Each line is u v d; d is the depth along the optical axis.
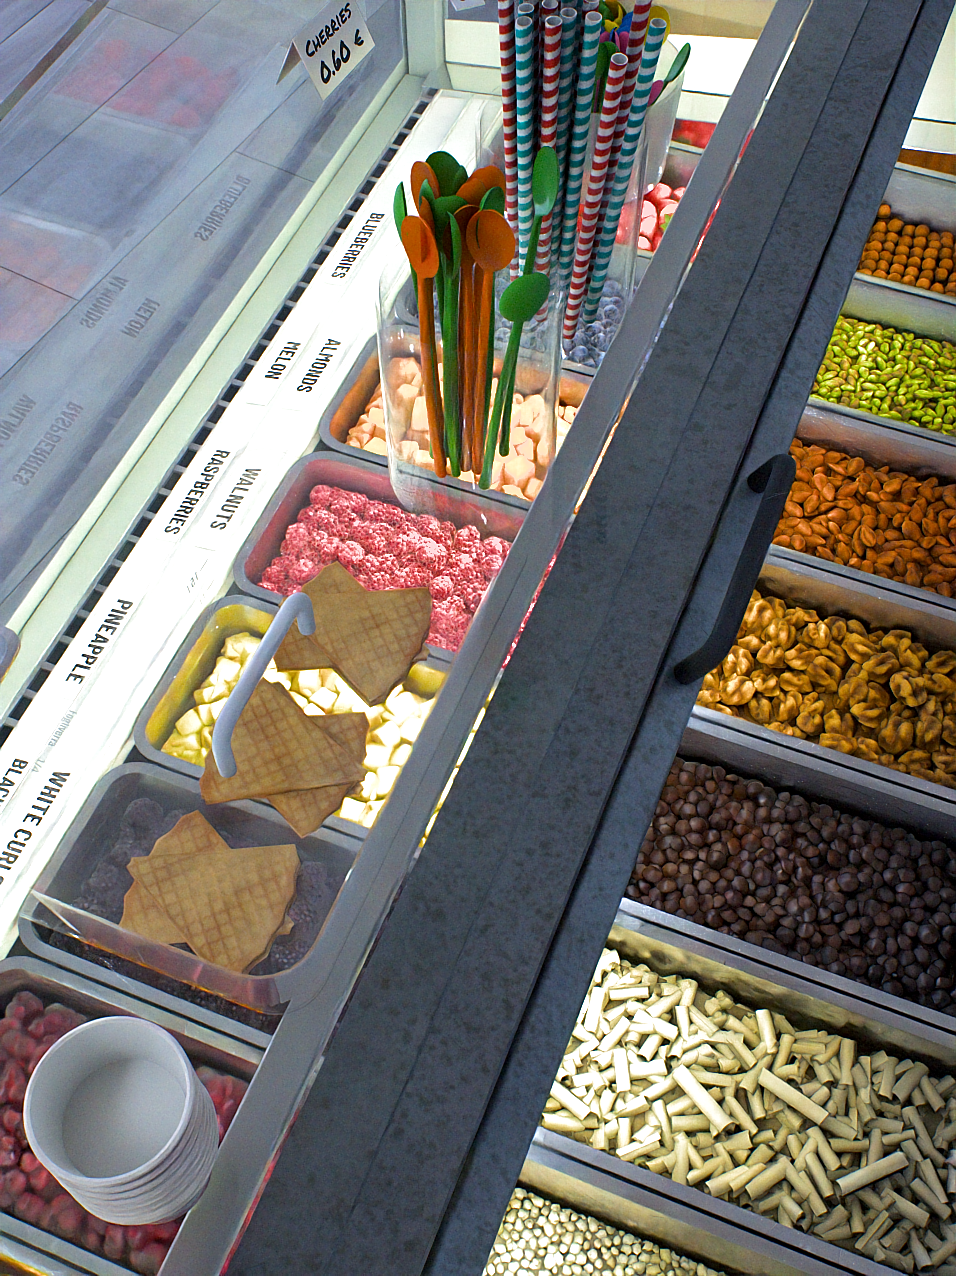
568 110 0.753
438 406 0.786
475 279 0.722
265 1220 0.607
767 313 0.883
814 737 1.131
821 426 1.273
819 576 1.172
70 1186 0.521
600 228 0.838
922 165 1.434
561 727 0.724
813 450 1.277
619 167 0.776
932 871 1.058
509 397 0.783
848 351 1.349
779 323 0.878
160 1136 0.548
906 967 1.021
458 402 0.775
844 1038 0.988
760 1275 0.924
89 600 1.244
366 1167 0.619
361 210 1.485
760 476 0.839
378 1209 0.599
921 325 1.359
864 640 1.164
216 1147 0.575
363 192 1.535
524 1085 0.658
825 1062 0.980
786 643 1.163
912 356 1.343
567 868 0.682
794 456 1.271
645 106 0.743
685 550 0.784
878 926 1.039
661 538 0.789
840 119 0.985
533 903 0.673
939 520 1.231
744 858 1.070
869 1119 0.957
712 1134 0.954
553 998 0.680
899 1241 0.918
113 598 1.222
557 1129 0.961
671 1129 0.963
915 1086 0.973
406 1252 0.589
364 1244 0.591
